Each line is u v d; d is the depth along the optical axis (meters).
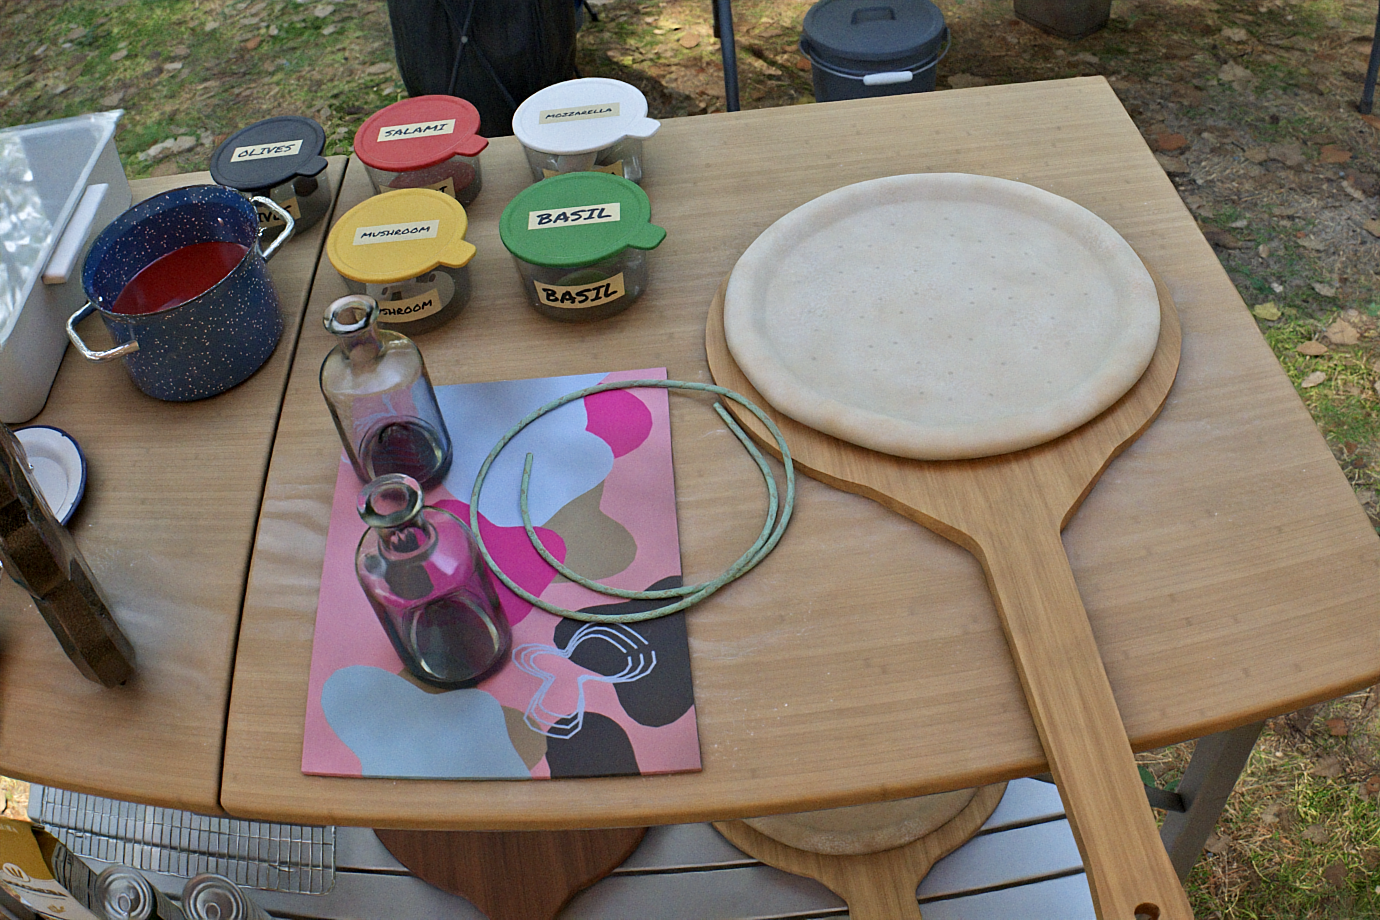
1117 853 0.477
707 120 1.023
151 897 0.745
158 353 0.696
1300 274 2.202
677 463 0.708
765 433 0.718
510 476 0.689
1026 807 1.039
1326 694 0.564
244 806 0.479
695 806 0.516
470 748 0.529
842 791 0.526
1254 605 0.613
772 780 0.530
